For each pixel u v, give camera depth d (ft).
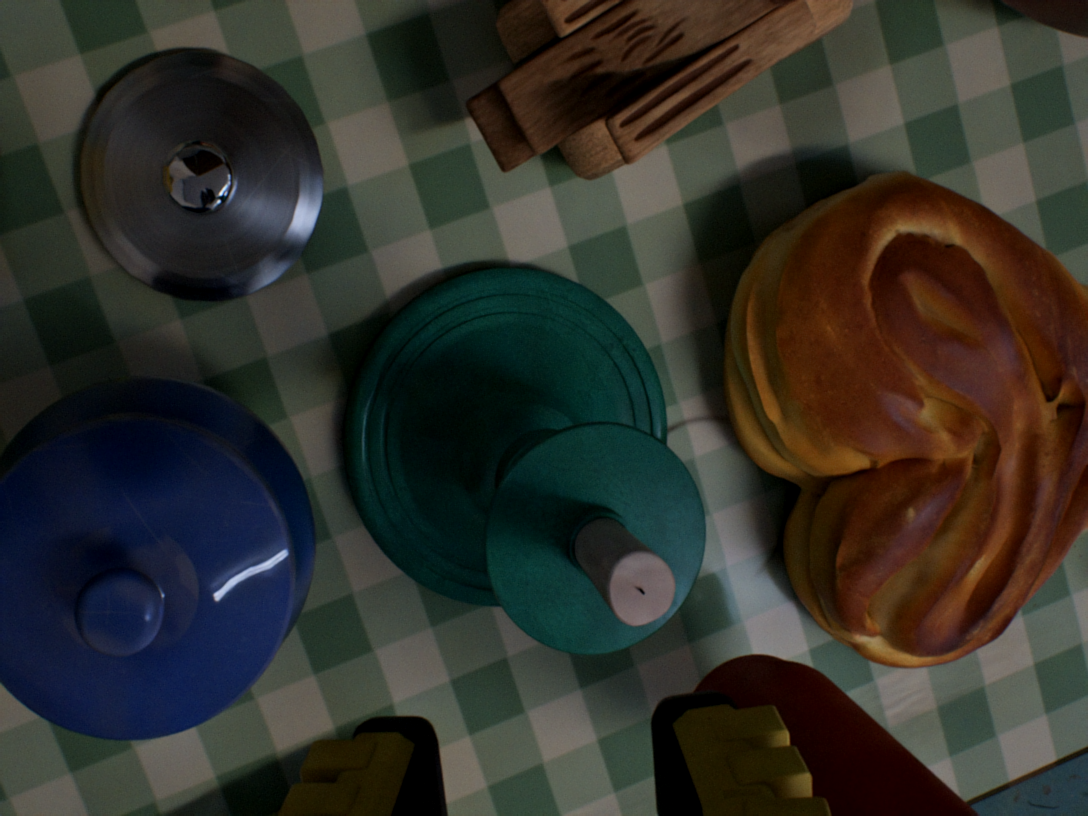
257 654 0.969
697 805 0.543
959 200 1.147
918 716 1.358
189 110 1.087
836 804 0.880
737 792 0.541
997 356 1.128
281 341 1.159
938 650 1.210
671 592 0.730
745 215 1.230
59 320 1.117
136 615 0.866
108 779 1.190
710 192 1.219
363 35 1.131
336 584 1.205
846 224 1.117
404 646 1.229
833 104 1.231
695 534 0.848
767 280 1.150
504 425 1.067
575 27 0.934
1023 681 1.378
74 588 0.913
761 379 1.156
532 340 1.164
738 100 1.211
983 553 1.192
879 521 1.149
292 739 1.221
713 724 0.591
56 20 1.079
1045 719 1.391
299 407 1.172
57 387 1.126
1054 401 1.173
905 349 1.110
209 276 1.114
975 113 1.262
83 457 0.917
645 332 1.228
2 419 1.121
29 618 0.917
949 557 1.183
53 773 1.179
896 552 1.152
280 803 1.228
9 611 0.919
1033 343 1.162
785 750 0.564
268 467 1.007
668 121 0.978
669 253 1.221
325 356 1.169
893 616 1.198
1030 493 1.175
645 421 1.211
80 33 1.084
